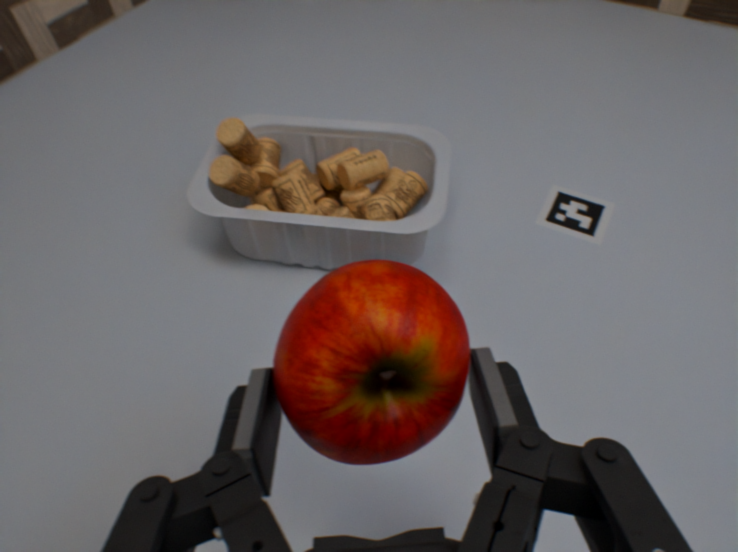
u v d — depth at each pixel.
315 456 0.327
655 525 0.117
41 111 0.571
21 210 0.474
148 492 0.137
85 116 0.562
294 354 0.160
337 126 0.435
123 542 0.127
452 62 0.608
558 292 0.400
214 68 0.615
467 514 0.303
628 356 0.364
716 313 0.384
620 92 0.562
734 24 0.642
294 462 0.325
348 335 0.152
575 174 0.482
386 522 0.302
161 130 0.542
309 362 0.155
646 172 0.481
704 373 0.354
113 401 0.354
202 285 0.414
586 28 0.650
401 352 0.152
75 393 0.358
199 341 0.382
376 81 0.587
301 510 0.307
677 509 0.301
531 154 0.501
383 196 0.398
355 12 0.692
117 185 0.491
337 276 0.170
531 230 0.440
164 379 0.363
